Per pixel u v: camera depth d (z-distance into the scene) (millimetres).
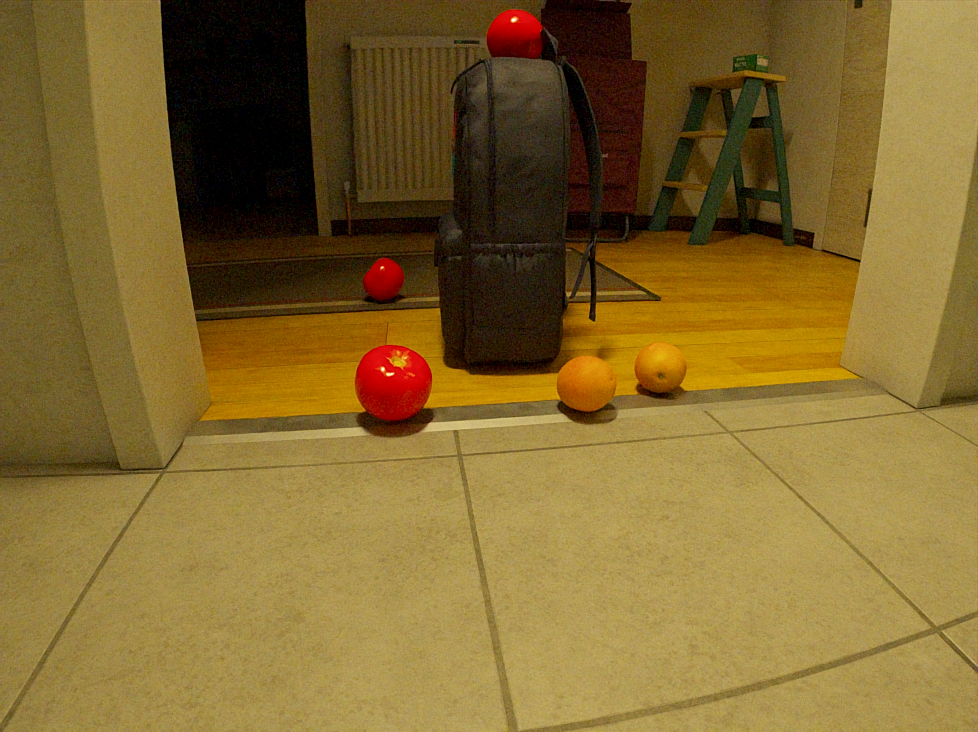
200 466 510
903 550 384
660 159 2162
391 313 1020
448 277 699
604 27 1813
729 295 1175
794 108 1947
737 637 321
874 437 561
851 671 286
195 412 592
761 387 685
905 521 418
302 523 434
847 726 252
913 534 401
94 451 504
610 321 973
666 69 2023
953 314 580
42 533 397
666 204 2173
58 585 344
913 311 622
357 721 270
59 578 351
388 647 320
